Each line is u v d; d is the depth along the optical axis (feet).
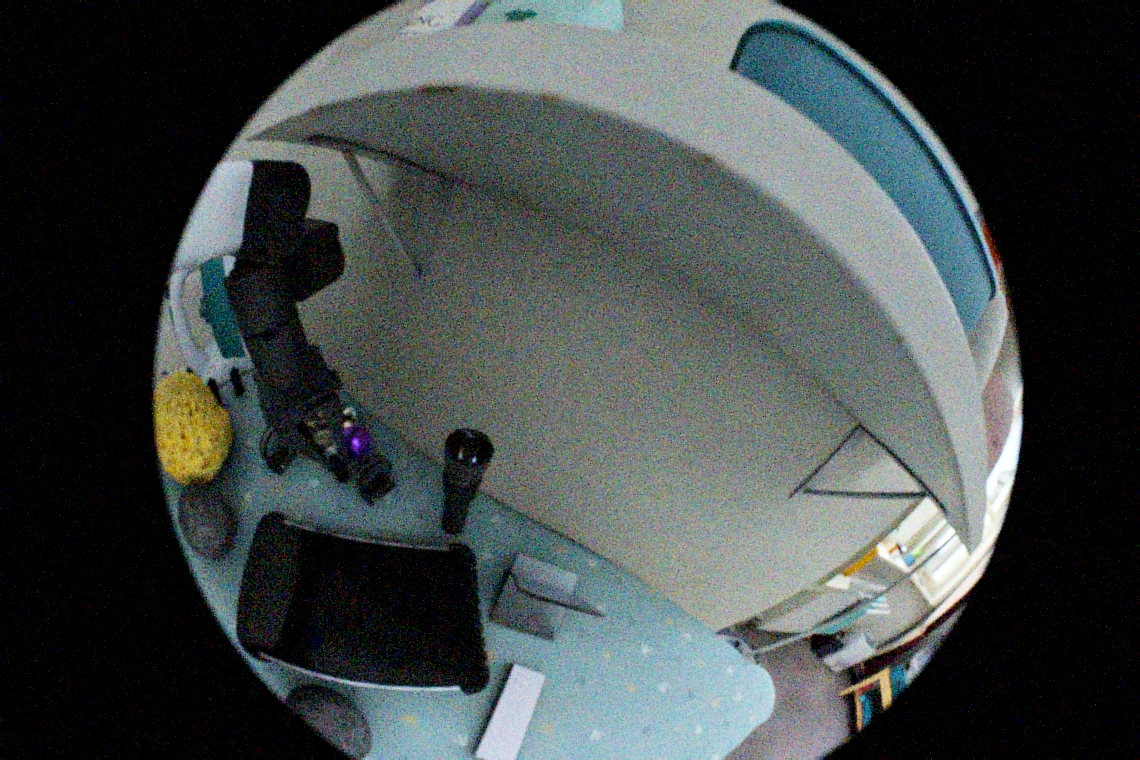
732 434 0.810
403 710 0.274
